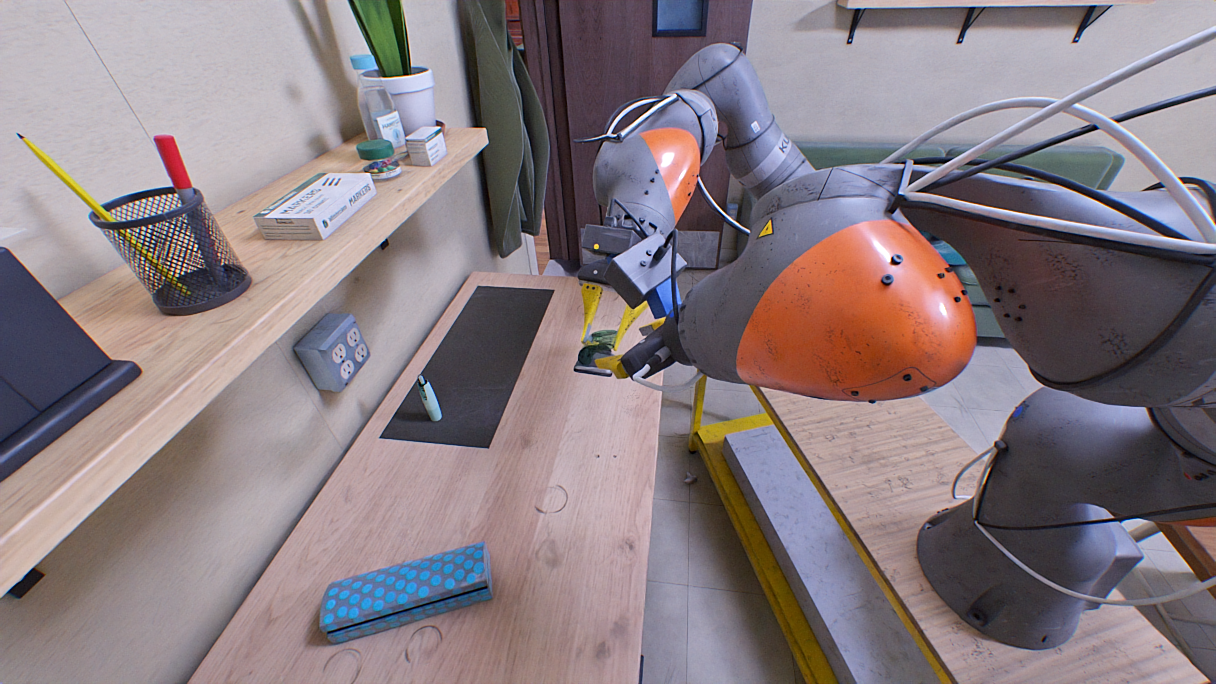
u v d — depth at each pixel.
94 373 0.374
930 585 0.838
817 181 0.308
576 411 0.999
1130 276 0.255
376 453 0.925
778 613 1.356
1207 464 0.459
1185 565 1.567
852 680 1.145
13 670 0.478
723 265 3.109
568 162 2.769
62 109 0.488
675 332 0.442
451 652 0.658
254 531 0.752
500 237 1.547
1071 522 0.663
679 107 0.805
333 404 0.910
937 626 0.788
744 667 1.371
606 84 2.424
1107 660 0.746
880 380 0.269
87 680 0.542
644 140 0.702
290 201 0.602
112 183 0.534
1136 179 2.535
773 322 0.304
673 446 1.986
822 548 1.381
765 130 0.993
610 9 2.222
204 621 0.678
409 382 1.077
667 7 2.323
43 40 0.470
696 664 1.380
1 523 0.295
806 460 1.056
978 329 2.288
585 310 0.679
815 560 1.354
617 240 0.605
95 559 0.542
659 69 2.359
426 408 0.956
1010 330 0.332
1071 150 2.222
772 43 2.361
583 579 0.731
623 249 0.603
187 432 0.637
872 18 2.249
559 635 0.672
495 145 1.389
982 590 0.764
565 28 2.286
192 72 0.612
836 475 1.016
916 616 0.800
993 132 2.482
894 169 0.305
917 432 1.100
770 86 2.480
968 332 0.269
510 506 0.830
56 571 0.507
